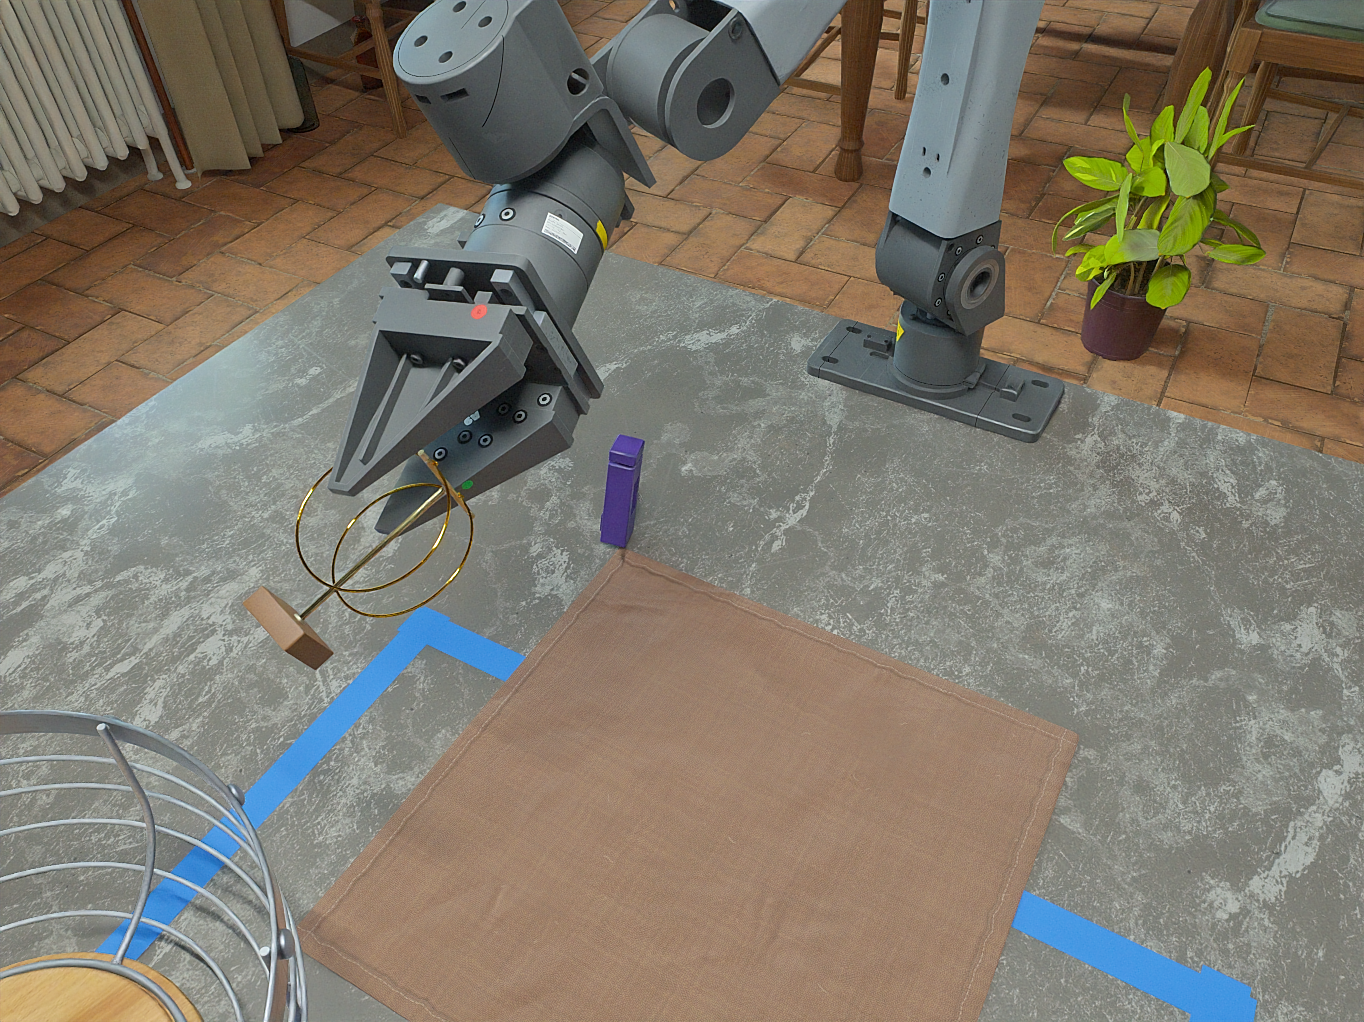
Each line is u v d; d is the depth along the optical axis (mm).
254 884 508
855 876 555
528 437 495
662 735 619
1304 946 525
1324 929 531
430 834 579
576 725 626
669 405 841
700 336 907
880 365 853
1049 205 2542
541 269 489
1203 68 2115
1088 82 3027
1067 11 3411
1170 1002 507
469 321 456
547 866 564
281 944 410
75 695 655
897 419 821
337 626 688
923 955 525
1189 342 2137
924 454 791
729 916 541
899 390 830
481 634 679
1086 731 615
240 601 706
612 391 856
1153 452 785
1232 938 529
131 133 2581
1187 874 552
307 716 638
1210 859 558
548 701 639
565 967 525
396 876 562
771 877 556
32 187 2394
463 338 452
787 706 632
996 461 783
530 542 737
